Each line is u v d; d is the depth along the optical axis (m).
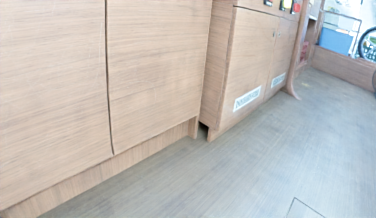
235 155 0.708
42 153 0.343
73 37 0.327
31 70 0.287
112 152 0.496
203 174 0.614
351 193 0.579
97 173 0.509
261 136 0.829
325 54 2.112
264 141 0.800
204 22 0.587
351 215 0.502
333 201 0.548
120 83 0.441
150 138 0.629
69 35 0.320
